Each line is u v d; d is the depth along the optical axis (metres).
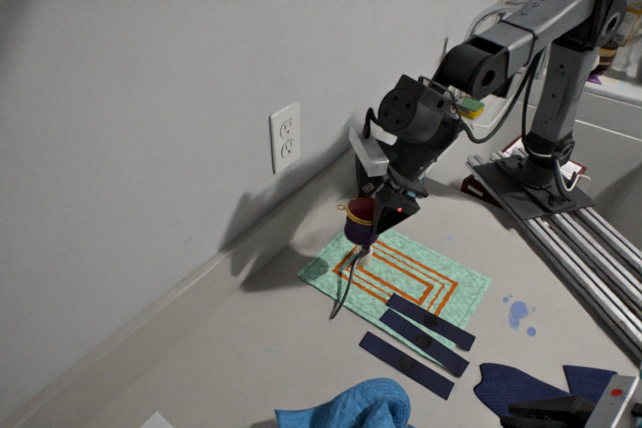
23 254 0.410
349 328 0.686
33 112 0.362
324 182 0.832
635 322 0.672
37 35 0.340
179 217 0.566
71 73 0.374
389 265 0.781
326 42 0.666
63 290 0.465
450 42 1.123
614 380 0.408
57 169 0.401
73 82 0.378
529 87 0.740
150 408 0.584
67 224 0.434
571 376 0.630
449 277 0.765
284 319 0.695
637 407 0.376
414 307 0.712
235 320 0.691
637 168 1.235
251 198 0.684
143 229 0.522
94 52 0.382
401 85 0.508
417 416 0.585
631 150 1.222
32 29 0.335
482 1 1.191
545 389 0.614
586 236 0.815
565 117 0.747
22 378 0.472
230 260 0.678
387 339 0.672
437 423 0.578
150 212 0.520
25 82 0.347
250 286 0.743
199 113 0.515
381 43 0.815
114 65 0.402
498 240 0.844
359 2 0.693
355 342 0.667
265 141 0.648
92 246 0.471
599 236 0.842
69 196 0.423
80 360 0.529
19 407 0.486
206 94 0.511
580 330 0.694
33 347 0.466
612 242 0.812
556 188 0.899
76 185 0.424
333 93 0.750
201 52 0.478
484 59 0.524
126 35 0.399
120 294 0.538
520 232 0.863
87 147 0.416
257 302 0.719
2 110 0.342
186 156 0.528
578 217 0.883
